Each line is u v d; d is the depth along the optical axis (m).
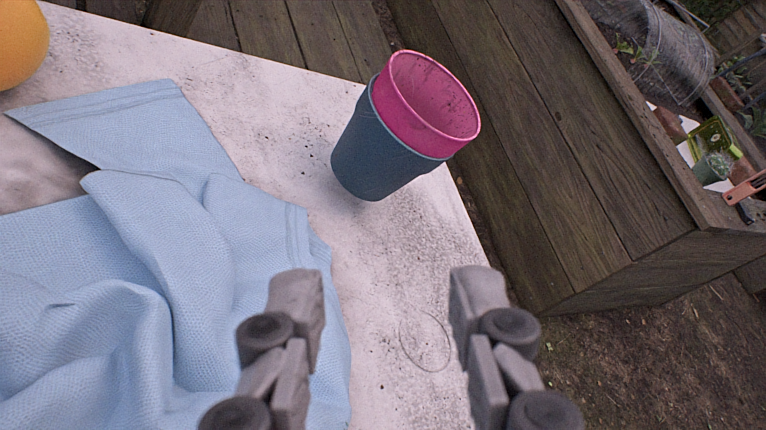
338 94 0.541
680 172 1.447
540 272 1.747
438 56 2.150
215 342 0.293
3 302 0.237
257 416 0.098
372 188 0.426
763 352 2.796
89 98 0.368
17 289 0.245
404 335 0.422
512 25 1.885
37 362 0.243
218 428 0.095
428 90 0.435
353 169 0.418
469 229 0.548
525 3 1.848
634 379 1.967
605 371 1.886
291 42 1.844
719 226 1.396
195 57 0.452
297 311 0.126
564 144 1.705
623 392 1.882
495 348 0.114
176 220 0.320
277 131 0.462
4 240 0.290
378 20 2.302
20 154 0.323
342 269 0.421
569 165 1.688
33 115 0.336
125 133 0.368
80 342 0.268
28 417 0.227
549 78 1.761
